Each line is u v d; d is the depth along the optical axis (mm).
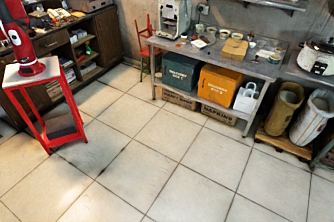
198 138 2323
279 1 1677
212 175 1992
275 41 2075
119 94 2874
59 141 2102
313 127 1904
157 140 2297
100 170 2017
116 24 3024
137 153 2169
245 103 2127
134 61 3397
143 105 2714
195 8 2326
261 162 2100
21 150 2173
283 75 2249
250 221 1687
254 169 2041
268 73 1759
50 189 1867
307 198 1829
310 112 1859
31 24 1807
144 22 2820
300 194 1855
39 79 1583
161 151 2190
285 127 2120
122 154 2157
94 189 1875
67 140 2113
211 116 2554
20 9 1398
